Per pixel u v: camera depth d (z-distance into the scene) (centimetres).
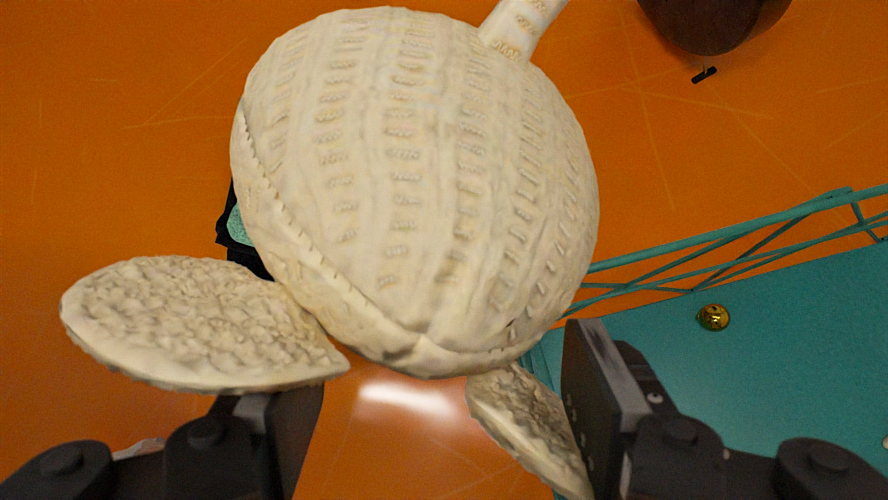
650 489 7.6
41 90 52.1
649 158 43.1
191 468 8.0
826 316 38.1
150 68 51.2
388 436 40.3
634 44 45.7
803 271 39.0
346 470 40.0
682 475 7.8
